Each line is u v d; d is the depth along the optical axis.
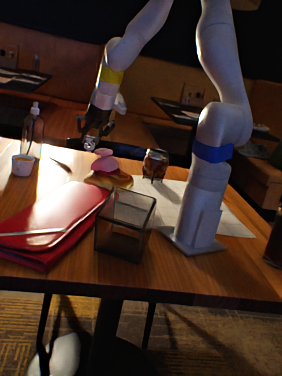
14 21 4.022
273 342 1.739
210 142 0.765
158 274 0.721
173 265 0.764
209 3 0.881
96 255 0.738
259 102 4.427
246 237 0.978
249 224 1.073
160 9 0.929
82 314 1.638
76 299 1.723
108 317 1.164
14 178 1.026
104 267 0.704
